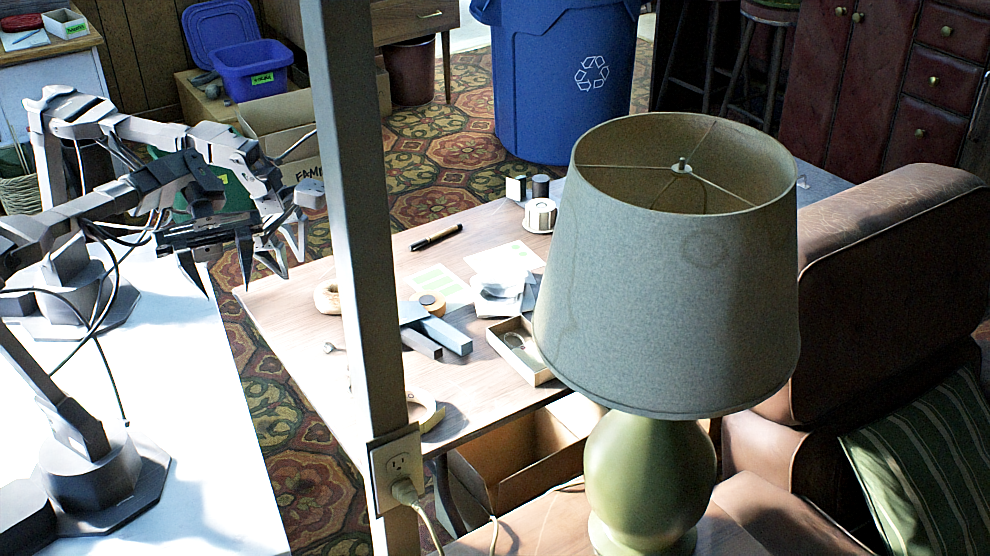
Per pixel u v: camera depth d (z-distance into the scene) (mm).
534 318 1129
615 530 1243
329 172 985
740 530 1347
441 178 3711
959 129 2871
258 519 1356
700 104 4199
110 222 3266
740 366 990
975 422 1582
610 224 946
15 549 1300
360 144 955
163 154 3386
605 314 984
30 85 3198
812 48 3243
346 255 1026
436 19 3977
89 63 3269
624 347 986
